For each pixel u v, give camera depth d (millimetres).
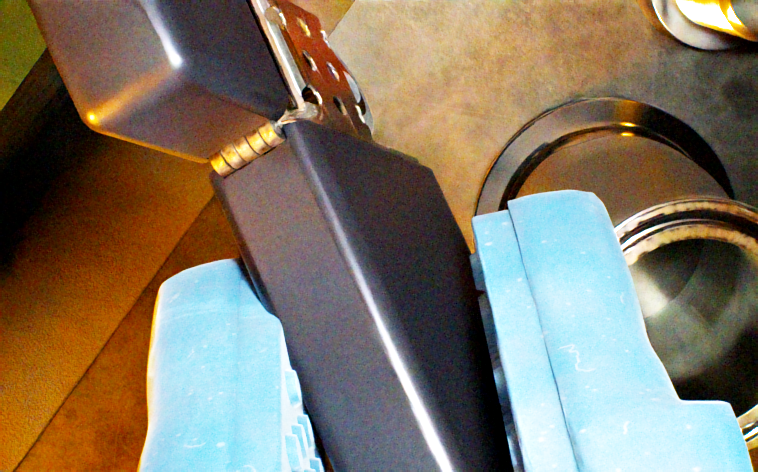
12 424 401
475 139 395
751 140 398
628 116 391
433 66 392
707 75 395
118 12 117
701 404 108
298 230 130
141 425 406
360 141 141
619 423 107
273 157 131
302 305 129
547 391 114
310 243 129
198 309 132
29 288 394
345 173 133
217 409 119
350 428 126
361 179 136
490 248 132
